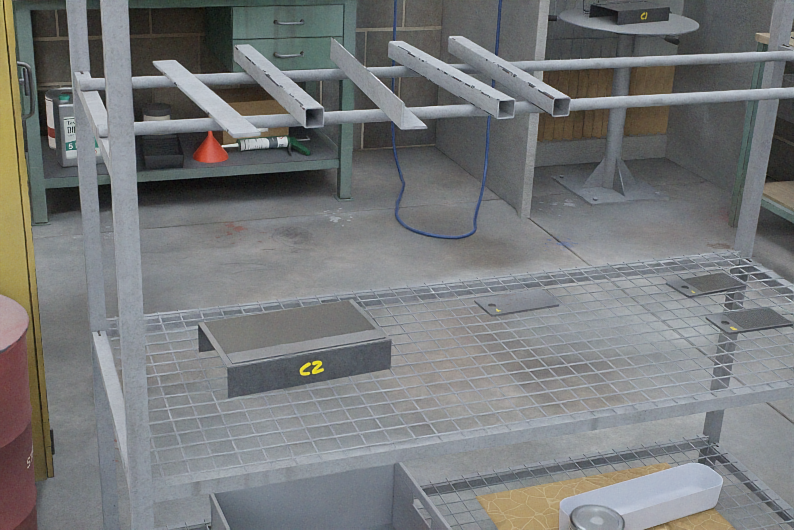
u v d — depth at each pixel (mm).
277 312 2065
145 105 4977
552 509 2492
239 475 1695
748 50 5005
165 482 1661
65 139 4536
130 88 1418
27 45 4212
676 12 5456
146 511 1661
